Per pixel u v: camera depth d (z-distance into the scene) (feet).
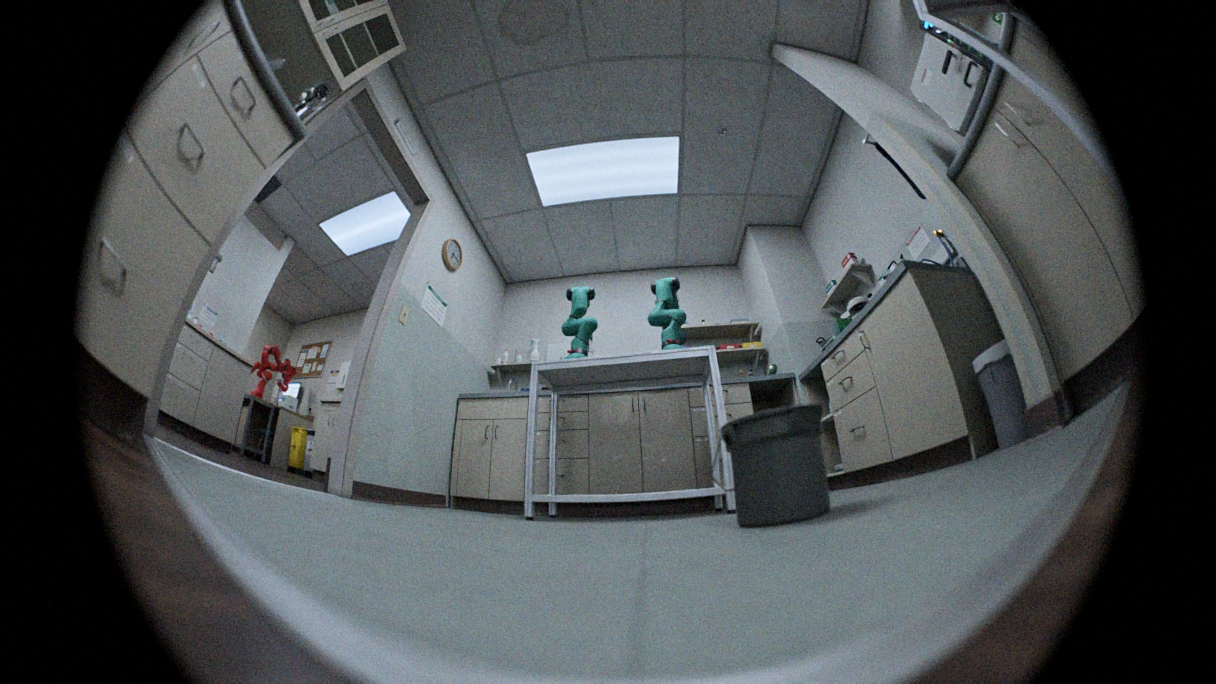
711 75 5.200
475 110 5.778
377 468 4.729
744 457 2.671
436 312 7.196
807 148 6.569
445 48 4.221
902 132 2.369
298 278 9.867
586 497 4.953
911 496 1.662
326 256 9.154
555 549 1.943
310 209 7.092
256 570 0.356
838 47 3.824
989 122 1.042
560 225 9.399
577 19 4.106
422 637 0.433
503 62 4.819
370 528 1.687
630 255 10.725
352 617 0.407
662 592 0.911
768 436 2.514
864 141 3.077
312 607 0.357
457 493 6.806
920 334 3.094
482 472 6.994
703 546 1.808
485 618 0.622
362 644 0.310
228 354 4.734
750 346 8.951
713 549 1.653
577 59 4.949
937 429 2.734
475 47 4.370
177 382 2.851
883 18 2.414
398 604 0.576
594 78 5.382
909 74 2.760
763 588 0.785
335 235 8.367
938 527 0.715
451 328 7.892
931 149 2.227
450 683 0.287
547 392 7.673
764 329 9.033
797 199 8.200
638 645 0.511
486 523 3.699
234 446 7.476
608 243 10.186
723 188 8.123
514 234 9.606
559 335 10.583
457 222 8.171
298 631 0.244
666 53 4.815
